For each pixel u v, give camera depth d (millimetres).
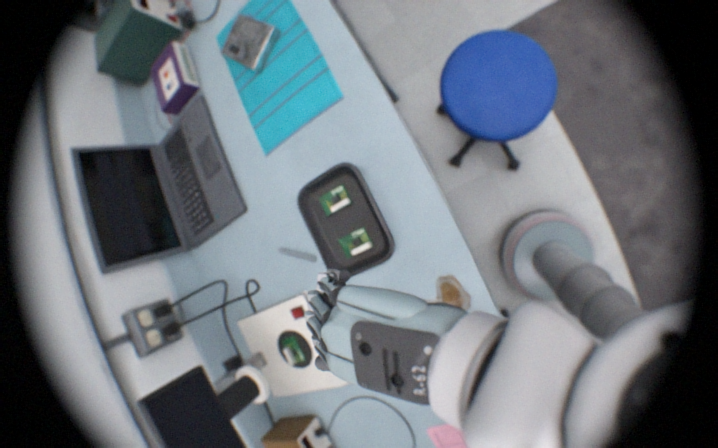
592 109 1012
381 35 1348
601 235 1051
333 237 544
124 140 690
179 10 687
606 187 1023
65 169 527
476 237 1273
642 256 978
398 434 535
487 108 710
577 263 711
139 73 712
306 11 523
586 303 560
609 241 1038
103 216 554
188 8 669
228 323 701
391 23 1320
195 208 677
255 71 566
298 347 578
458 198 1290
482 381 77
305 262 580
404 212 487
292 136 563
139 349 498
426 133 1317
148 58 684
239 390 418
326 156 537
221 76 631
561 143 1086
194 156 663
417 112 1323
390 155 487
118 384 441
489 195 1233
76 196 532
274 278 618
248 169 618
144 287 597
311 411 622
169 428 302
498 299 1256
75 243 496
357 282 537
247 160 617
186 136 671
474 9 1156
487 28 1147
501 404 61
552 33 1034
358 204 517
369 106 493
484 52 694
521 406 57
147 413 291
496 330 87
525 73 660
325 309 137
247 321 639
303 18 528
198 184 664
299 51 537
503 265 1165
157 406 305
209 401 367
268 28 529
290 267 597
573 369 56
